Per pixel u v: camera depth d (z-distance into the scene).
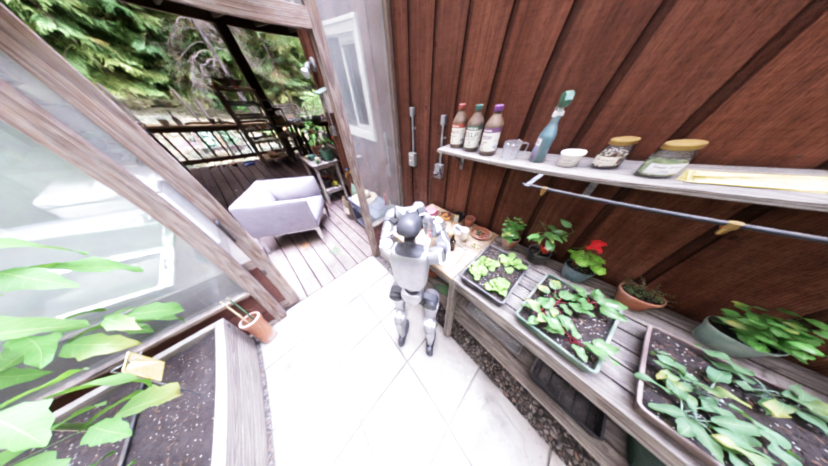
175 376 1.334
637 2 0.779
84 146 0.952
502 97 1.090
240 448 1.133
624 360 0.880
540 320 0.876
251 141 4.672
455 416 1.337
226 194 3.922
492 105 1.136
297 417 1.399
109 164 0.991
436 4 1.186
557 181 1.074
